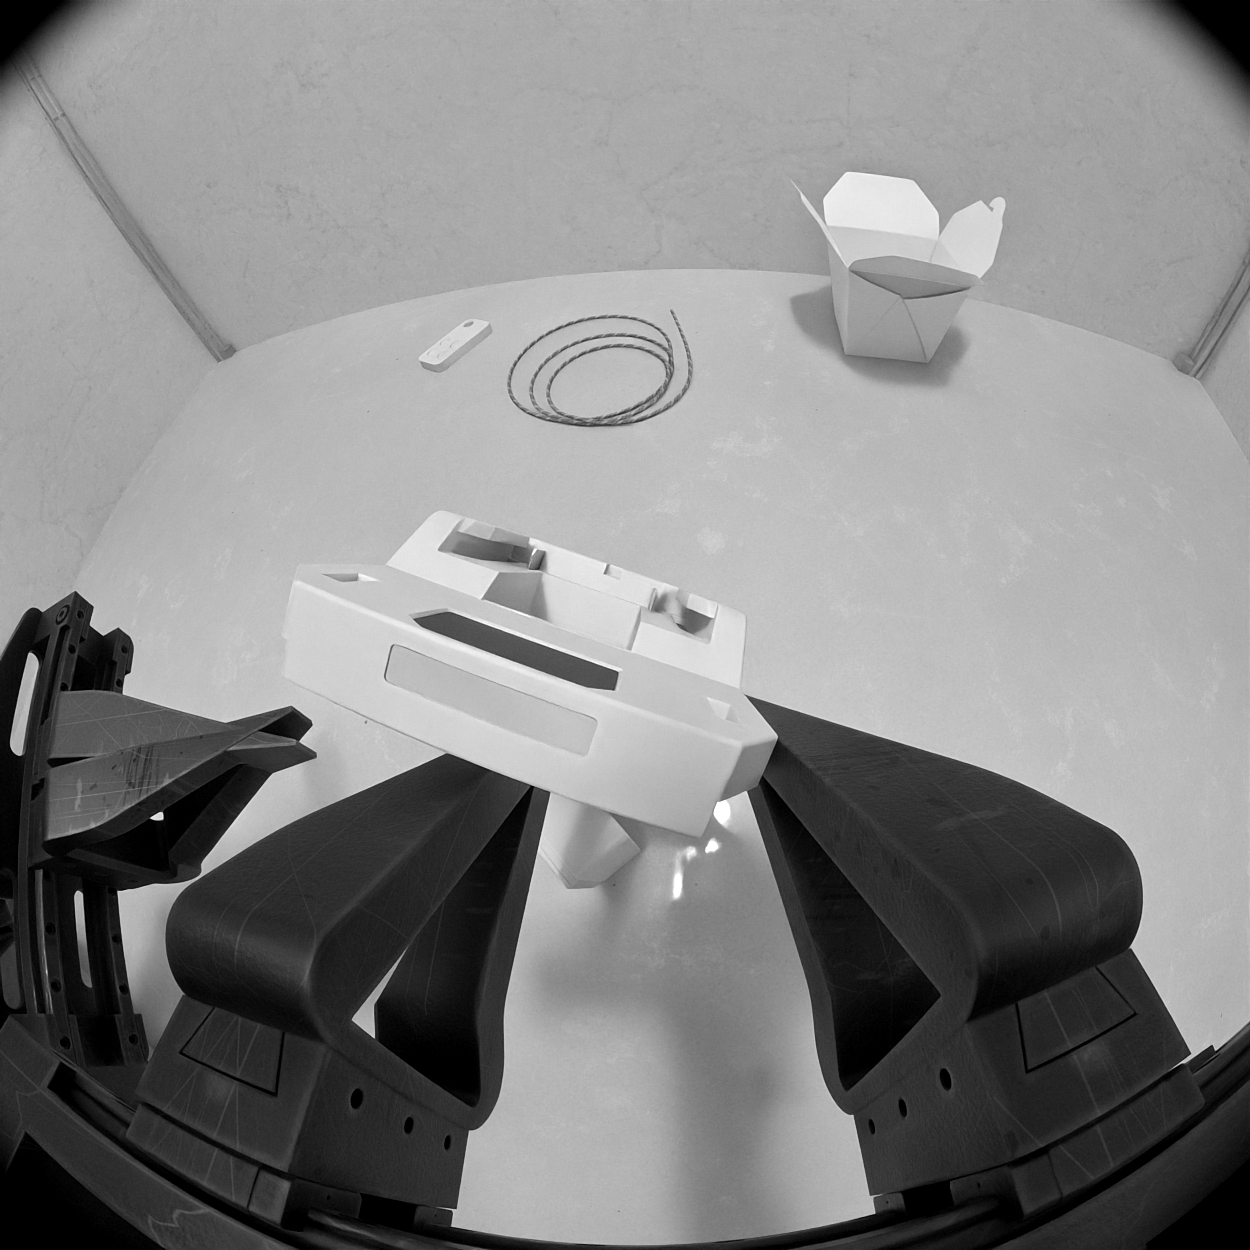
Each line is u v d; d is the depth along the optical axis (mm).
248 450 453
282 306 544
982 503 284
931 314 301
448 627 70
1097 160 202
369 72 265
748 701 90
